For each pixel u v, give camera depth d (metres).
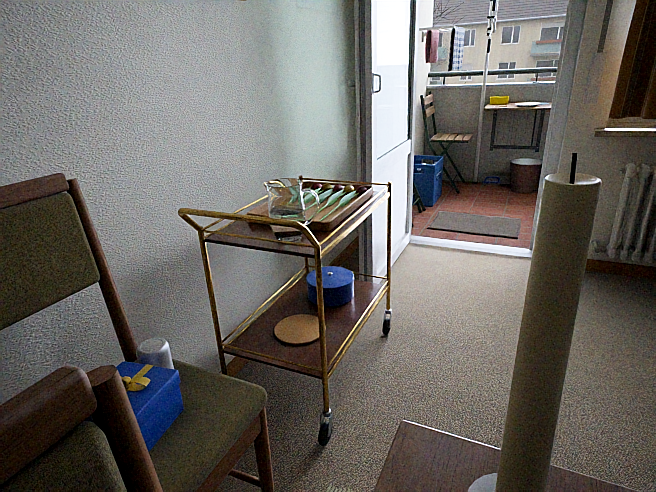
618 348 1.827
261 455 1.058
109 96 1.113
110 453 0.332
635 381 1.647
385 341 1.933
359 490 1.278
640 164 2.127
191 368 1.072
